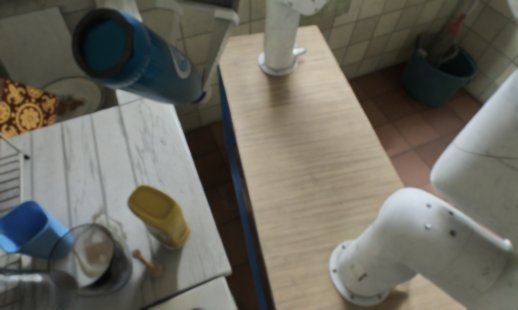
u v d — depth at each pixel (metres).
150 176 0.564
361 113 0.859
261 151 0.788
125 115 0.645
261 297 1.123
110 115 0.645
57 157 0.587
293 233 0.669
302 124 0.837
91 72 0.265
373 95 1.864
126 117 0.642
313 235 0.667
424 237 0.359
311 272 0.624
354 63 1.818
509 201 0.292
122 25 0.259
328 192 0.724
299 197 0.716
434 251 0.354
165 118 0.641
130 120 0.638
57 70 0.918
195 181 0.558
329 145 0.798
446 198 0.344
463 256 0.343
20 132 0.705
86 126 0.629
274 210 0.699
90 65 0.272
